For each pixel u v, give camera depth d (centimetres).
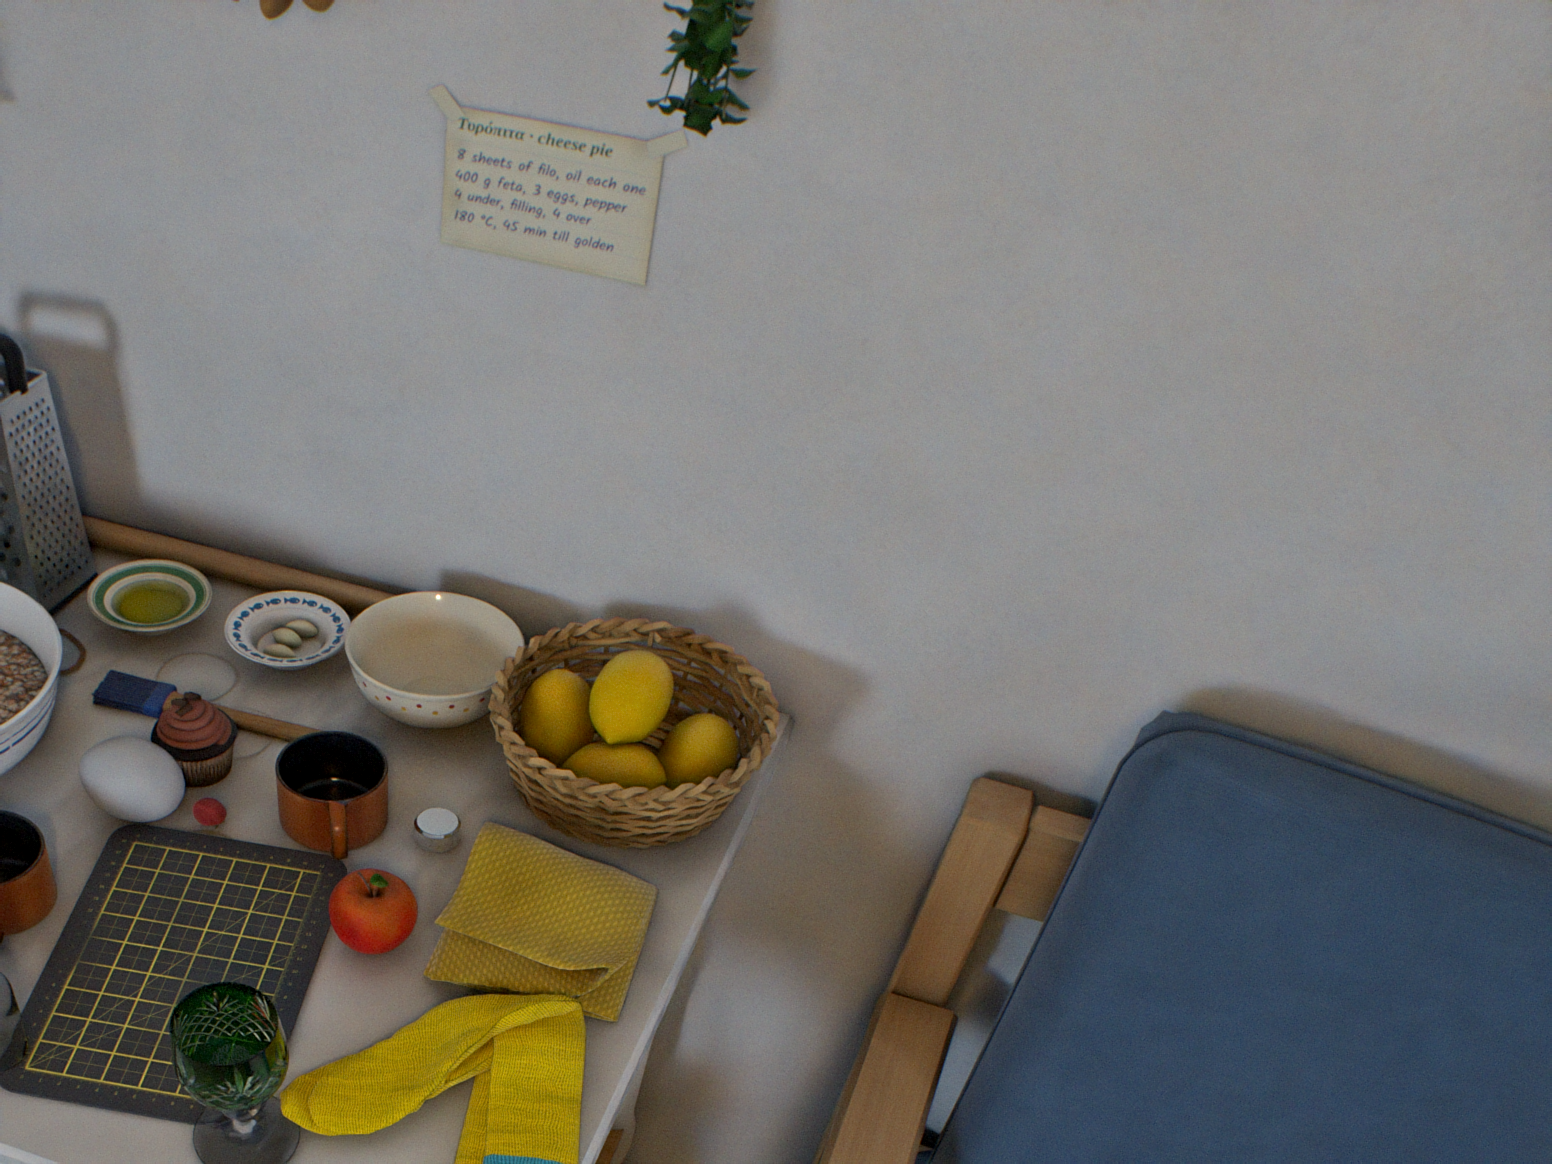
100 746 113.2
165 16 98.7
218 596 134.0
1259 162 82.8
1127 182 86.4
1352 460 94.3
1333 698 108.5
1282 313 88.8
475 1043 100.4
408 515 126.6
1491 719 104.2
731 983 156.2
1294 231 84.9
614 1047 105.8
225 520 133.8
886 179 92.0
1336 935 105.0
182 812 117.9
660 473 115.3
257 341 118.5
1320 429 93.6
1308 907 104.6
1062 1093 122.3
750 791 121.6
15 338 125.9
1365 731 109.5
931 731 124.4
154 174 109.4
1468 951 102.2
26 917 109.1
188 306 118.0
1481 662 101.2
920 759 126.9
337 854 112.8
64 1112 100.9
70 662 128.0
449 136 99.7
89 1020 105.1
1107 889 110.4
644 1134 182.1
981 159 88.7
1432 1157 113.6
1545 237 81.3
